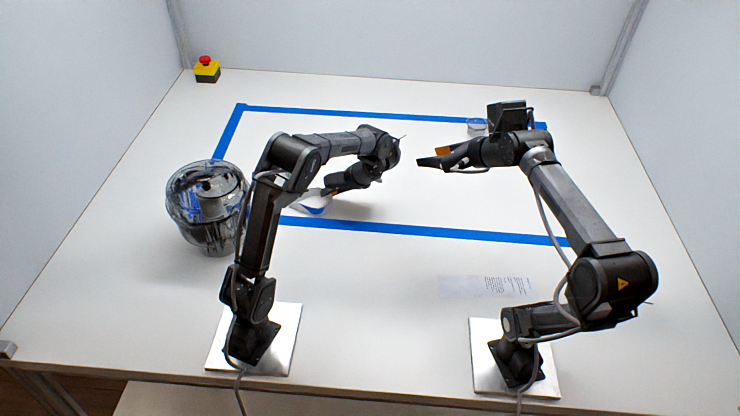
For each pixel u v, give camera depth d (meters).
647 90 1.453
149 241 1.179
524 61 1.682
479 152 0.917
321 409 1.466
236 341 0.913
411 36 1.649
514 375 0.932
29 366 0.963
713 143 1.138
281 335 0.993
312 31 1.663
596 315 0.675
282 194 0.801
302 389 0.945
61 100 1.130
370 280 1.115
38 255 1.092
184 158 1.407
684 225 1.226
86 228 1.202
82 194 1.234
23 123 1.019
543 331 0.800
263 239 0.834
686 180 1.231
